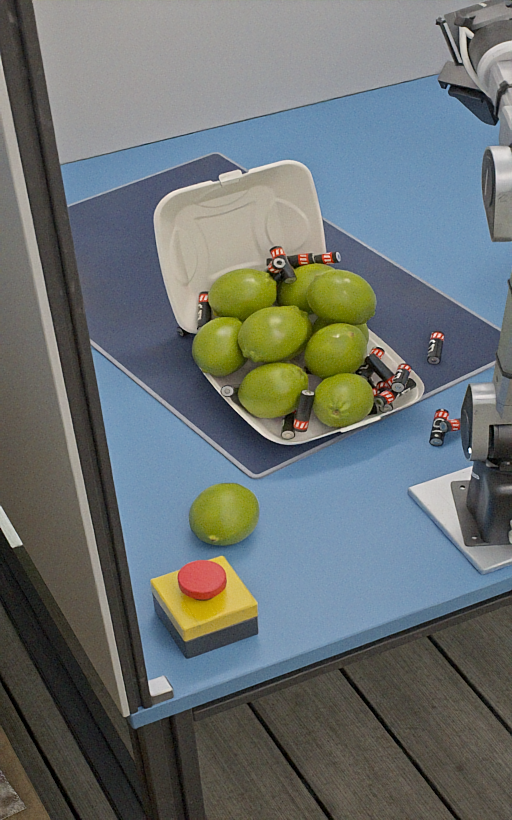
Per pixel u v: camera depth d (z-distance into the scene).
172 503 1.360
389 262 1.646
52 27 1.683
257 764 1.961
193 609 1.193
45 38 1.690
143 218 1.729
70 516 0.999
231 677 1.200
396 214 1.727
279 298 1.479
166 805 1.342
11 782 1.468
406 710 2.023
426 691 2.048
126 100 1.805
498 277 1.623
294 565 1.295
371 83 1.957
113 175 1.812
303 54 1.871
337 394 1.365
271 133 1.882
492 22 1.191
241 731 2.003
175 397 1.473
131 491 1.374
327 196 1.762
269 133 1.882
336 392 1.366
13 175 0.728
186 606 1.196
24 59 0.686
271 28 1.819
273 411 1.397
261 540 1.320
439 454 1.402
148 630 1.241
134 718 1.179
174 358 1.522
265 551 1.309
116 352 1.532
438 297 1.592
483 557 1.284
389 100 1.941
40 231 0.762
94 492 0.942
